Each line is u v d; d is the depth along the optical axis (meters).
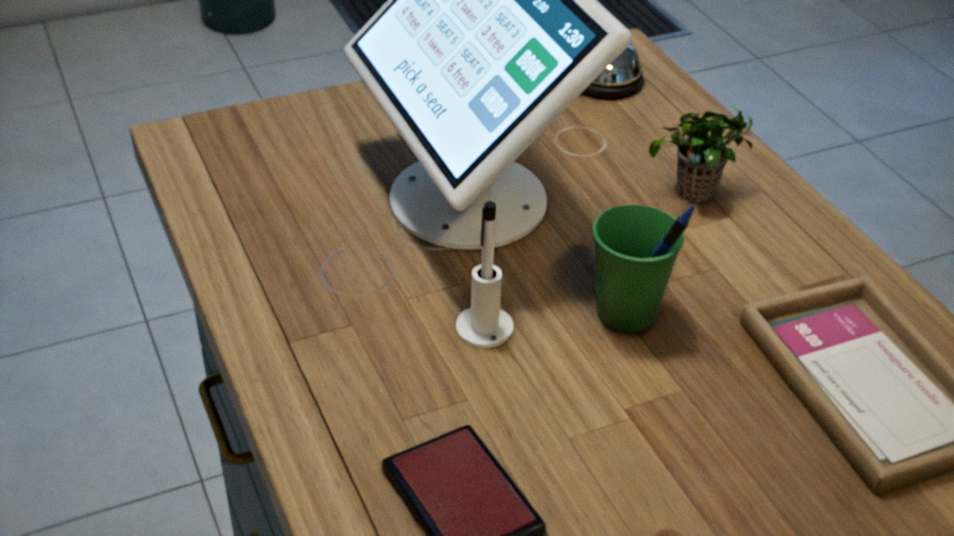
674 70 1.313
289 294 0.994
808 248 1.076
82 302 2.334
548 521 0.823
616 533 0.818
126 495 1.973
